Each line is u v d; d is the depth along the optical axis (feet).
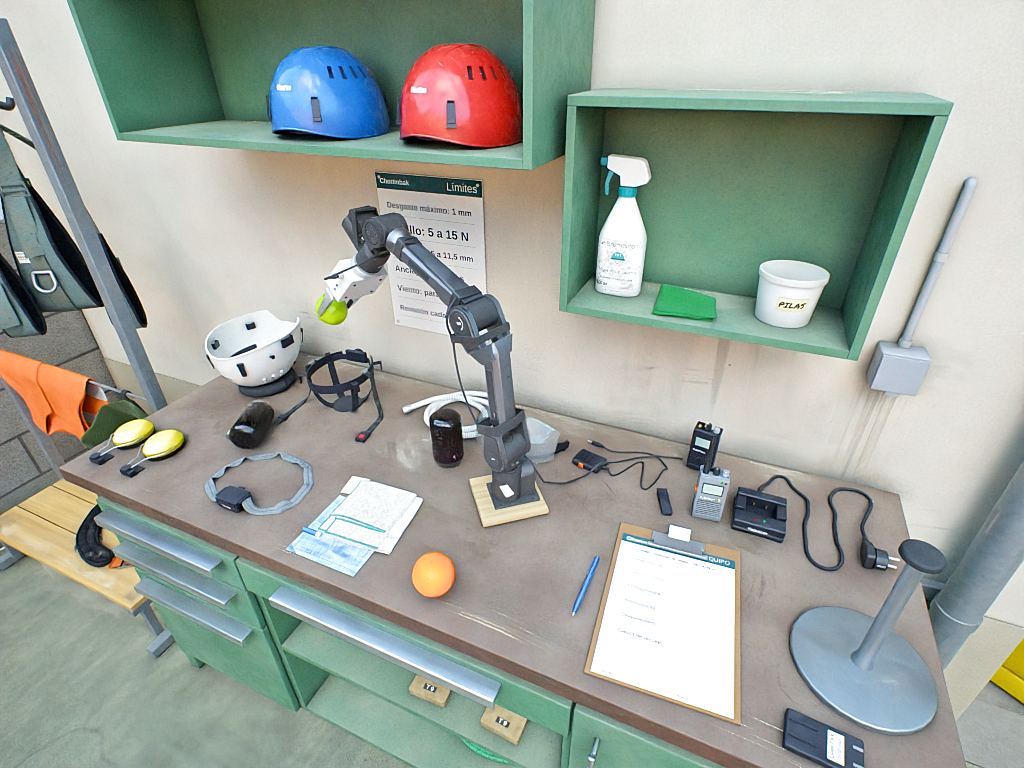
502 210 4.080
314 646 4.291
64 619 6.127
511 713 3.789
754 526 3.461
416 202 4.338
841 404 3.744
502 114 3.052
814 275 3.023
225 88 4.443
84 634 5.965
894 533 3.506
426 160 2.982
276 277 5.448
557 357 4.523
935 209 3.007
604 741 2.885
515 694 3.025
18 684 5.496
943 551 3.960
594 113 3.150
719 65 3.092
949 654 3.975
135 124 3.957
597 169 3.445
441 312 4.779
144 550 4.328
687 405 4.241
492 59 3.027
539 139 2.775
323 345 5.656
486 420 3.499
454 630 2.946
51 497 6.812
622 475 4.010
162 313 6.578
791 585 3.173
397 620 3.088
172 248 5.898
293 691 4.676
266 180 4.885
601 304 3.434
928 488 3.780
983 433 3.463
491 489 3.807
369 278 3.817
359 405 4.827
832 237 3.180
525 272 4.257
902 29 2.711
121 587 5.647
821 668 2.702
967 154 2.840
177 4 4.055
